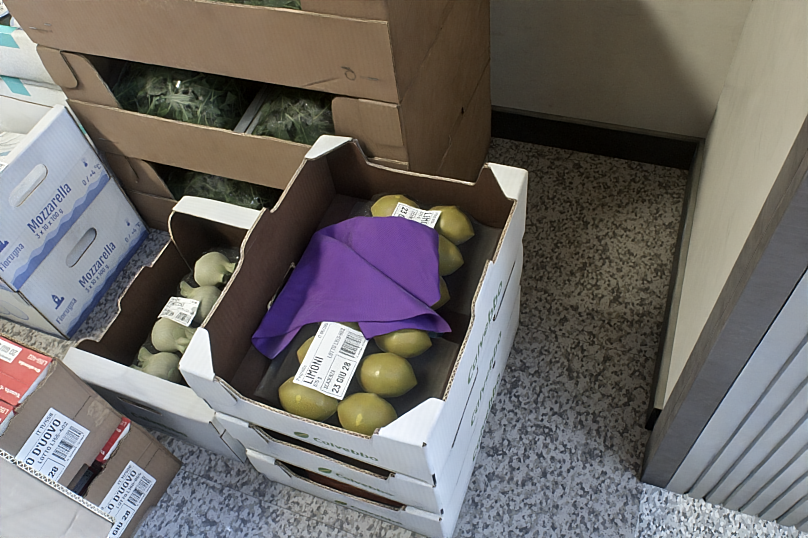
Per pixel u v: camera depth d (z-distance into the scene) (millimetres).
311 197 909
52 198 1073
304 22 759
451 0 914
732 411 692
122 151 1129
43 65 1012
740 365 623
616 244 1174
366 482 803
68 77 1013
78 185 1117
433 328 778
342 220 951
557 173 1290
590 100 1225
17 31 1065
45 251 1084
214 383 693
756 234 536
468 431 829
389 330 762
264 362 826
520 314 1111
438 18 872
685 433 767
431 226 849
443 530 838
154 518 977
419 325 771
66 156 1079
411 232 826
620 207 1222
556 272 1153
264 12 768
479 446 970
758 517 881
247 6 772
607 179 1266
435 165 1013
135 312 1117
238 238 1215
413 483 725
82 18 894
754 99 746
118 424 883
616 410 993
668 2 1026
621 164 1285
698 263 899
